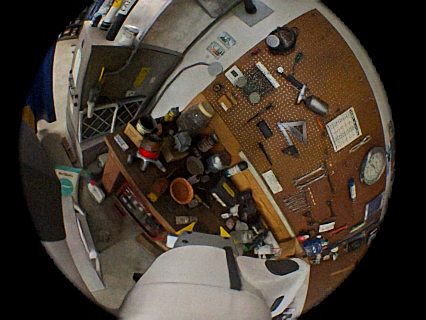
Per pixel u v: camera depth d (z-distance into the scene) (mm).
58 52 927
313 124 741
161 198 673
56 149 868
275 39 521
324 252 1017
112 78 641
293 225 1103
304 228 1054
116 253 912
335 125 644
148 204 631
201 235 142
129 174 608
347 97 534
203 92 1012
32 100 408
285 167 951
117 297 573
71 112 754
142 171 646
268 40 546
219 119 1048
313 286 785
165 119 887
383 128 393
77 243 273
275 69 721
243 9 601
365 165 550
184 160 928
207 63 899
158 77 996
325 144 740
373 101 392
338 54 439
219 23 732
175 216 670
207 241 127
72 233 279
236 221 988
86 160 1036
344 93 538
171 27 583
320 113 625
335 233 863
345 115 578
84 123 722
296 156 866
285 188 1012
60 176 787
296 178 937
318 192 877
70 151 968
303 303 619
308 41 519
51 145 822
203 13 578
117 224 1096
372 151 491
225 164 994
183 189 792
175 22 557
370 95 395
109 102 808
